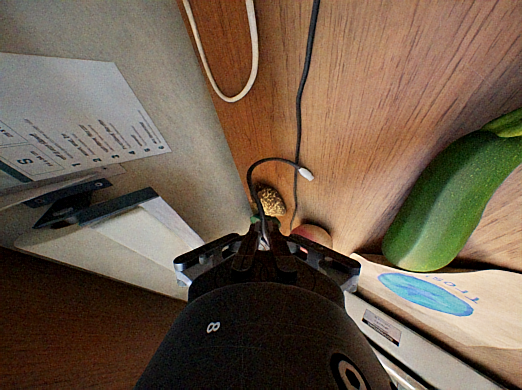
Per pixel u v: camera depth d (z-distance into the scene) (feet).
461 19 0.254
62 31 0.503
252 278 0.257
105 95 0.621
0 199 0.508
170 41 0.689
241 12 0.462
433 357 0.801
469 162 0.282
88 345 0.577
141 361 0.697
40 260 0.687
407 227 0.432
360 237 0.753
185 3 0.541
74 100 0.574
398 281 0.737
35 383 0.409
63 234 0.444
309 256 0.365
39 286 0.601
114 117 0.666
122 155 0.739
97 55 0.570
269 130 0.694
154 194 0.531
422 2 0.266
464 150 0.284
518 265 0.414
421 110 0.348
